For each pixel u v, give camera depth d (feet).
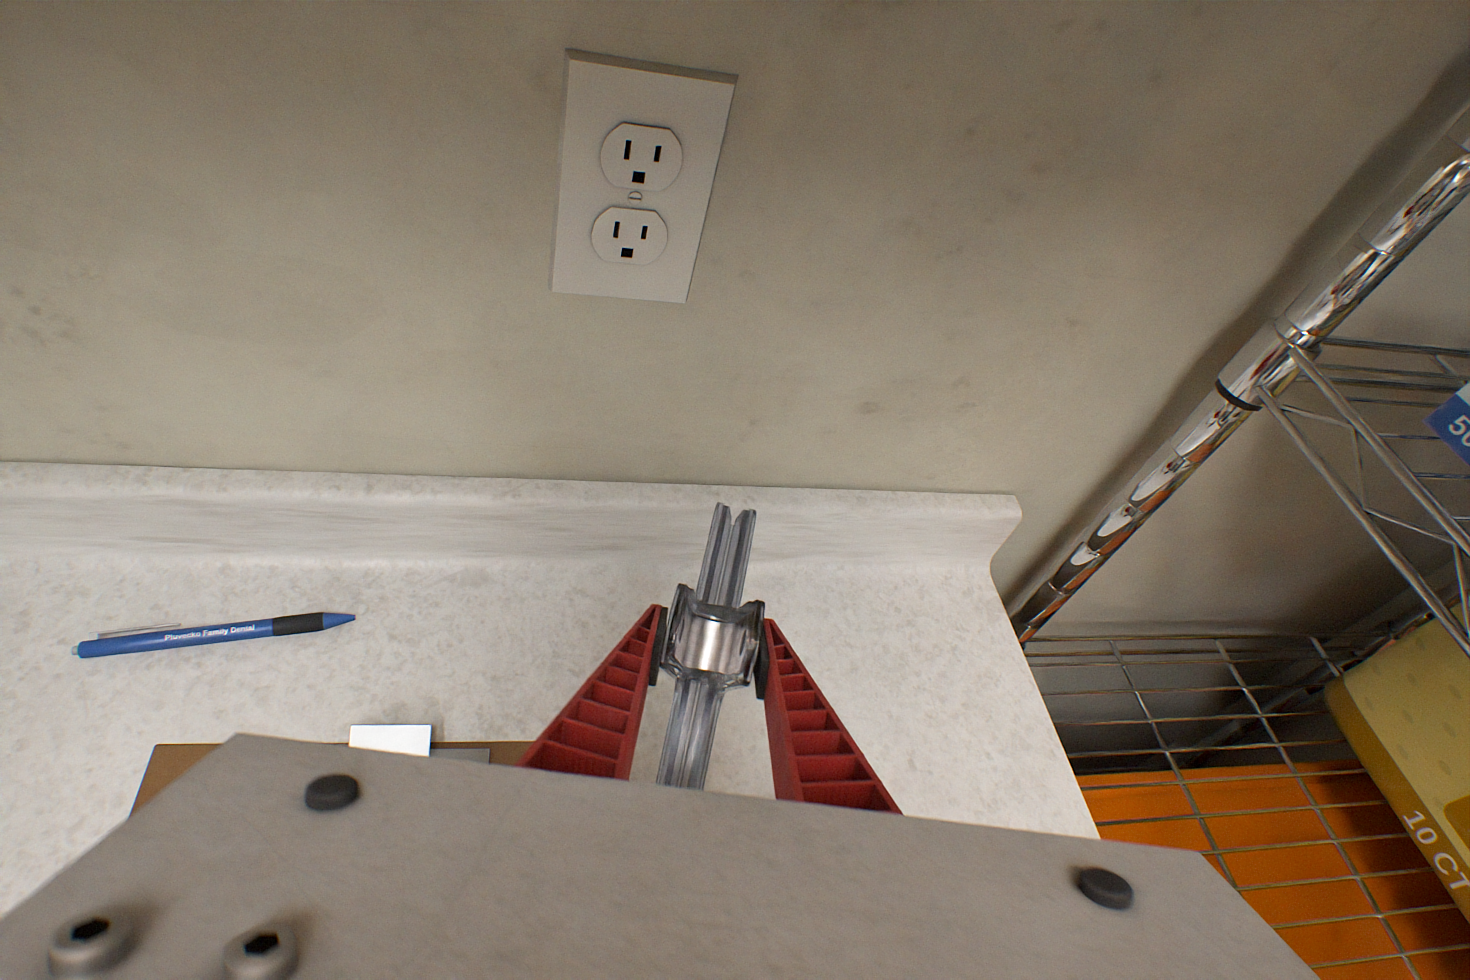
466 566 1.700
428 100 1.063
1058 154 1.244
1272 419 1.825
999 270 1.401
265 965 0.235
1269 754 3.042
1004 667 1.815
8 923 0.249
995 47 1.106
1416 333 1.664
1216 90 1.196
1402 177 1.360
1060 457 1.832
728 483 1.751
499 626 1.630
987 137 1.207
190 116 1.040
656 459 1.662
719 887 0.308
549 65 1.049
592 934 0.275
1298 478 2.023
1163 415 1.764
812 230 1.291
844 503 1.775
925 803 1.566
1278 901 2.162
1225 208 1.362
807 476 1.768
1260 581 2.427
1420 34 1.170
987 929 0.304
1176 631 2.622
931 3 1.052
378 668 1.522
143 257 1.180
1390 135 1.294
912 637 1.818
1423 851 2.022
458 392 1.455
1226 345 1.619
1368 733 2.152
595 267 1.272
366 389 1.423
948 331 1.495
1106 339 1.563
